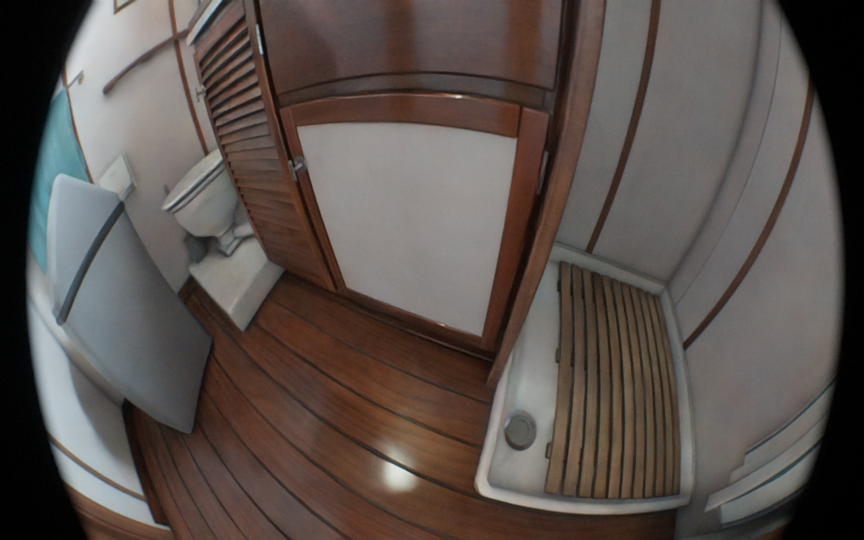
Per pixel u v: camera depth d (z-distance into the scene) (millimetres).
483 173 304
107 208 175
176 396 421
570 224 780
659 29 267
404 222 411
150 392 307
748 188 234
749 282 243
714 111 277
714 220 419
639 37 320
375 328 749
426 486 482
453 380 646
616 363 586
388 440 550
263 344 701
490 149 279
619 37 354
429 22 198
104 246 173
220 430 497
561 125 201
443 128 283
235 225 845
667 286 696
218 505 350
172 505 264
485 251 386
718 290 387
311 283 864
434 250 428
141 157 402
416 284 510
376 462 515
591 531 356
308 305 802
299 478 467
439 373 660
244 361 656
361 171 373
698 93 290
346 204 435
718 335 359
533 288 347
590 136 570
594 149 587
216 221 689
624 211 650
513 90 235
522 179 282
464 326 544
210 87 352
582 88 166
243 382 610
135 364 268
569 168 221
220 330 722
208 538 266
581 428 495
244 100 335
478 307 482
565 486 417
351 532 402
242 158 456
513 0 156
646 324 651
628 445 437
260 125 381
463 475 495
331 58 252
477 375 652
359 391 627
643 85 392
